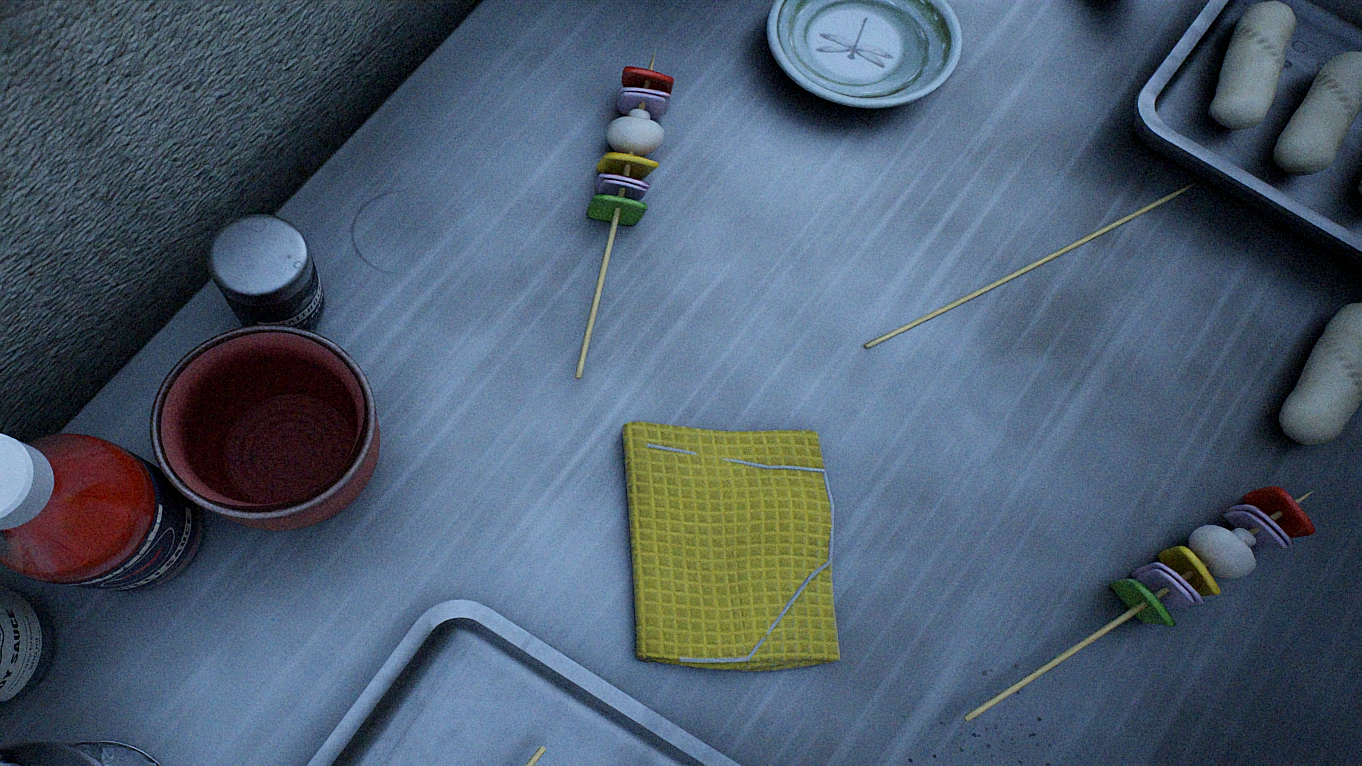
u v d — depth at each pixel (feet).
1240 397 1.885
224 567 1.788
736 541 1.764
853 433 1.863
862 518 1.816
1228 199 2.009
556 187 2.015
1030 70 2.098
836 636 1.729
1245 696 1.722
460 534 1.806
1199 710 1.715
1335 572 1.786
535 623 1.760
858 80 2.058
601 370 1.899
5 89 1.367
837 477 1.839
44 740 1.701
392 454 1.849
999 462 1.847
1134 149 2.042
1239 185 1.922
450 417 1.871
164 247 2.039
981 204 2.005
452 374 1.896
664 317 1.931
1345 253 1.934
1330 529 1.809
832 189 2.014
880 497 1.828
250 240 1.665
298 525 1.639
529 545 1.800
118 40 1.491
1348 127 1.972
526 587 1.778
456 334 1.920
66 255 1.764
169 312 2.267
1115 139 2.049
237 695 1.724
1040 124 2.059
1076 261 1.968
